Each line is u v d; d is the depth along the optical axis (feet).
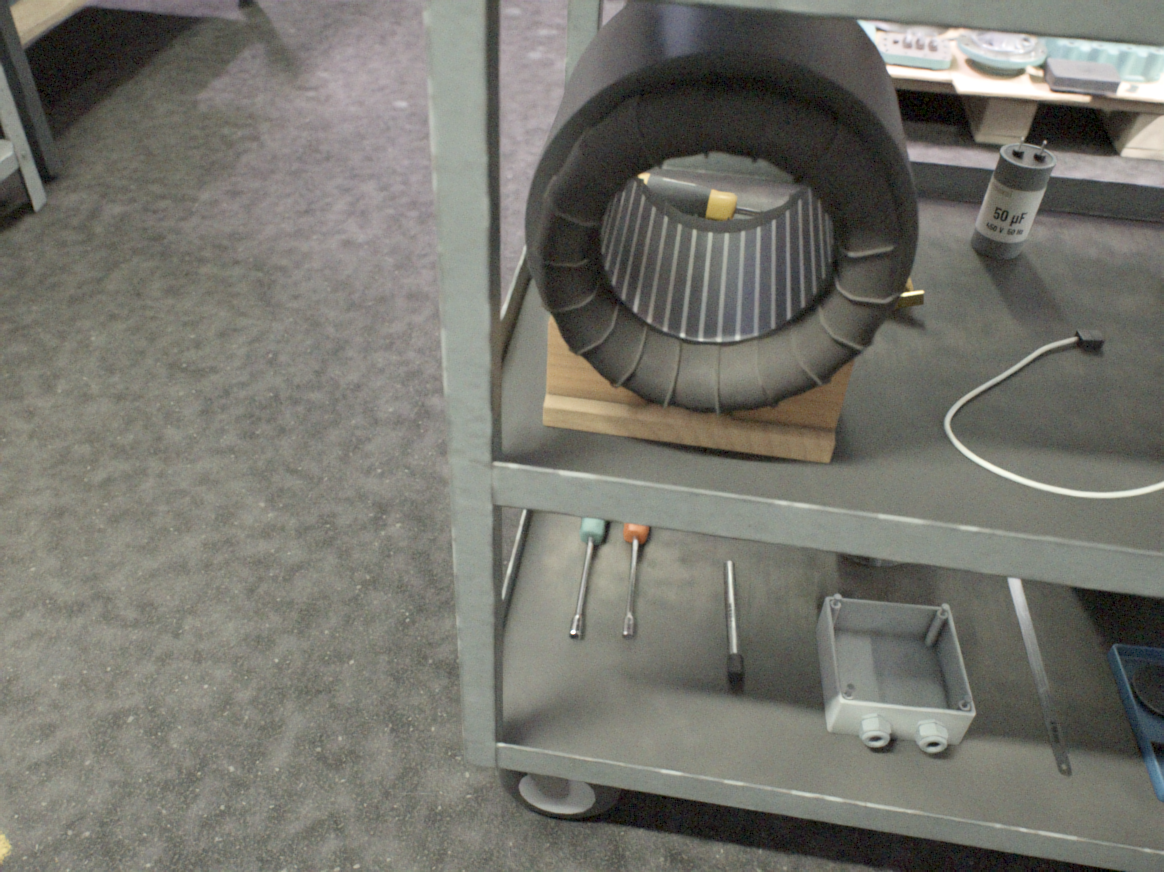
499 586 2.484
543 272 2.025
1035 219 3.215
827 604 3.210
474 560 2.351
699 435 2.341
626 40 2.006
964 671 3.038
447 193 1.731
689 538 3.622
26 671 3.681
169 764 3.430
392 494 4.408
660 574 3.493
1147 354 2.698
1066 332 2.760
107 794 3.342
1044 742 3.057
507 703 3.092
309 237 5.936
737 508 2.111
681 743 3.012
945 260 3.014
